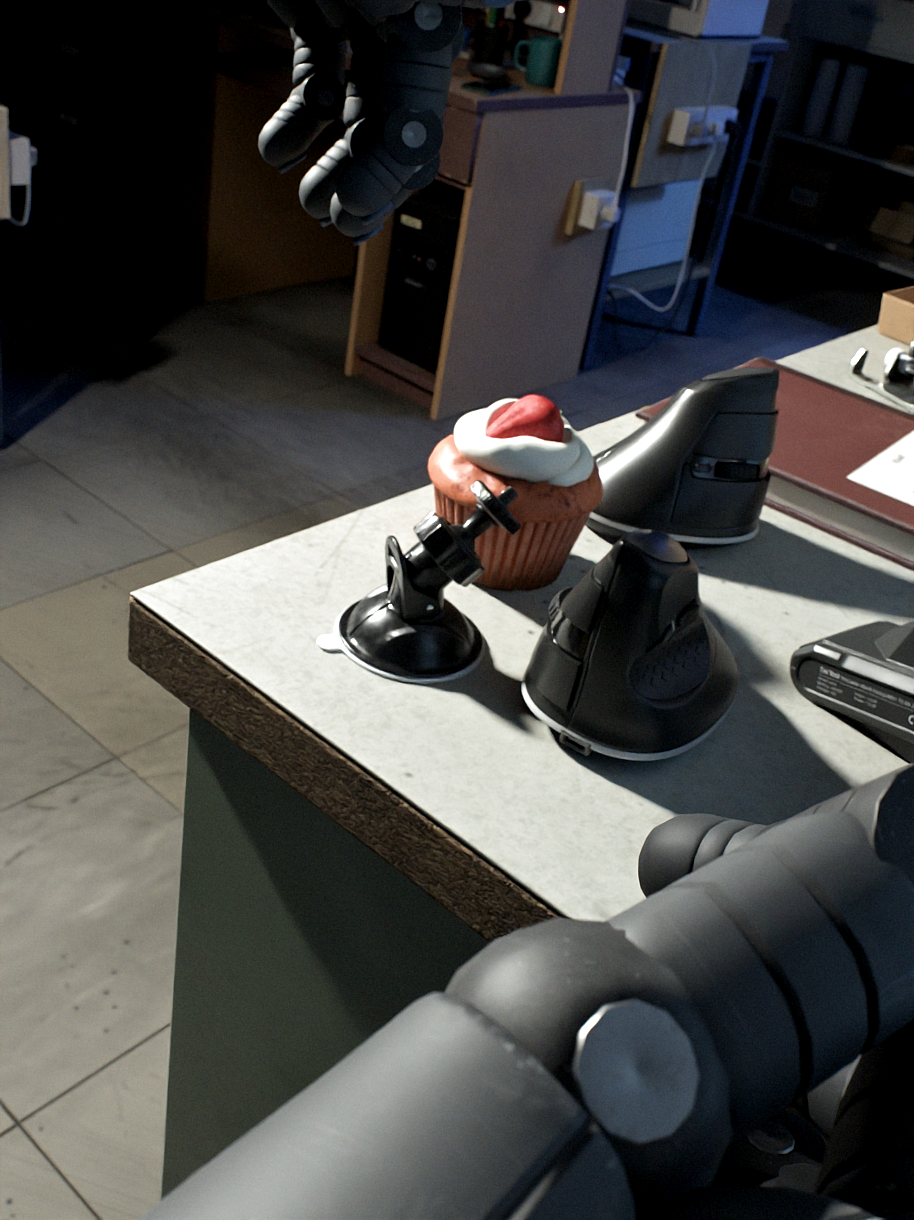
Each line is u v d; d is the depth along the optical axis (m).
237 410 2.761
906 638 0.479
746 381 0.587
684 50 2.923
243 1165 0.111
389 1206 0.104
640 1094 0.118
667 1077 0.119
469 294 2.762
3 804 1.637
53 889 1.528
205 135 3.076
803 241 4.540
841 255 4.463
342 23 0.462
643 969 0.125
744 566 0.602
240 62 2.927
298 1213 0.104
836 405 0.748
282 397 2.860
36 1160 1.234
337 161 0.470
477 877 0.412
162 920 1.513
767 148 4.473
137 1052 1.354
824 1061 0.131
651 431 0.597
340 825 0.455
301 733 0.453
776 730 0.491
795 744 0.485
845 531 0.644
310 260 3.513
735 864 0.138
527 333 2.995
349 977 0.498
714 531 0.596
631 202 3.230
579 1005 0.120
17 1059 1.324
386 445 2.729
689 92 3.016
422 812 0.423
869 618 0.578
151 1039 1.370
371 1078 0.117
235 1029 0.573
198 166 3.127
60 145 3.480
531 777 0.443
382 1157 0.108
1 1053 1.327
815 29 4.221
